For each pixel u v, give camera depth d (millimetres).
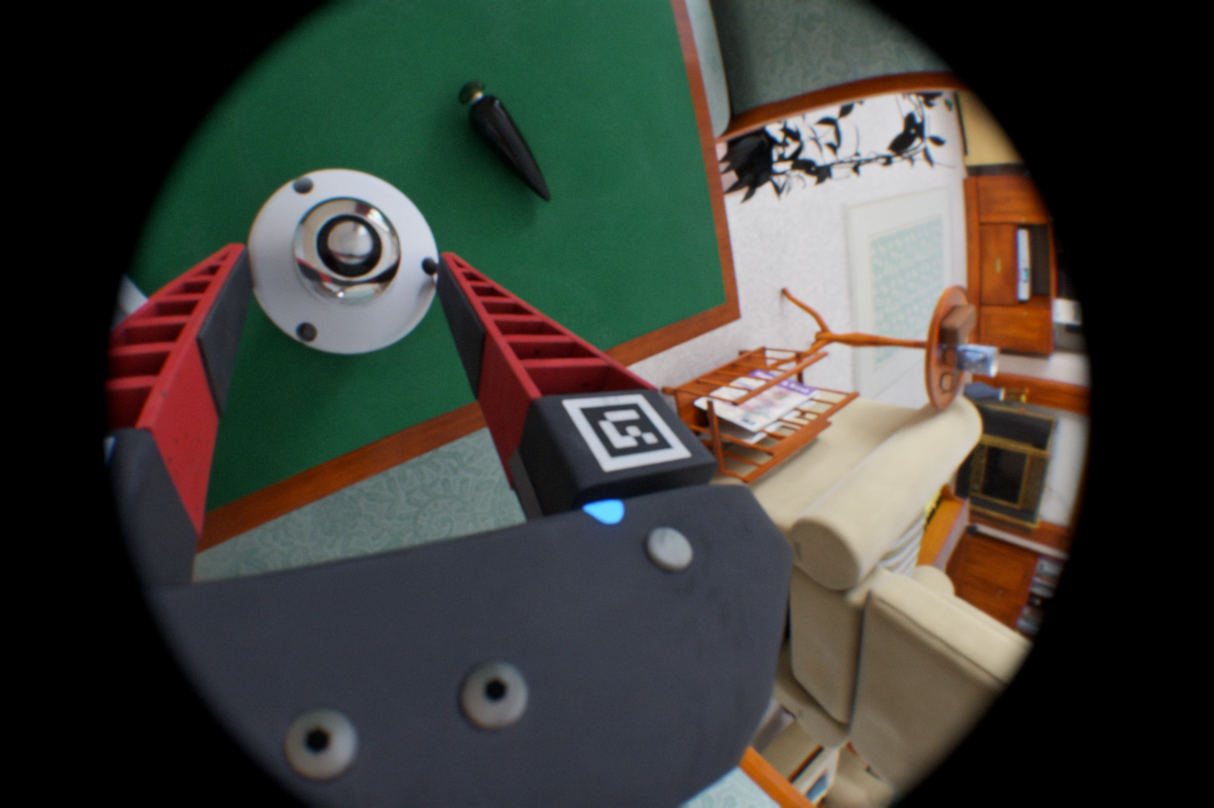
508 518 544
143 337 68
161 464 51
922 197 1988
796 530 976
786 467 1220
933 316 1007
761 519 63
